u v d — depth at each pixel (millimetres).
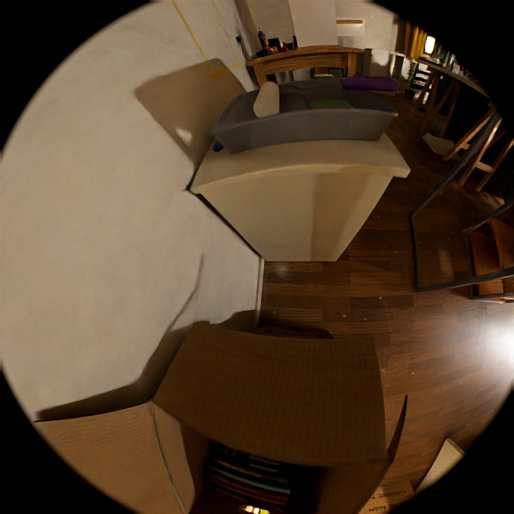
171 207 241
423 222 581
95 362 92
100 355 102
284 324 708
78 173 76
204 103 262
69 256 83
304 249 587
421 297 504
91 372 81
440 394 264
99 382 86
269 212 350
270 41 516
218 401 128
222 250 432
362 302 618
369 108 153
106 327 121
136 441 70
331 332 627
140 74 82
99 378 88
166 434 114
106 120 81
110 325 127
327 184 232
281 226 416
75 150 62
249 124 173
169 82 141
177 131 213
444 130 488
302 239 491
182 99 192
